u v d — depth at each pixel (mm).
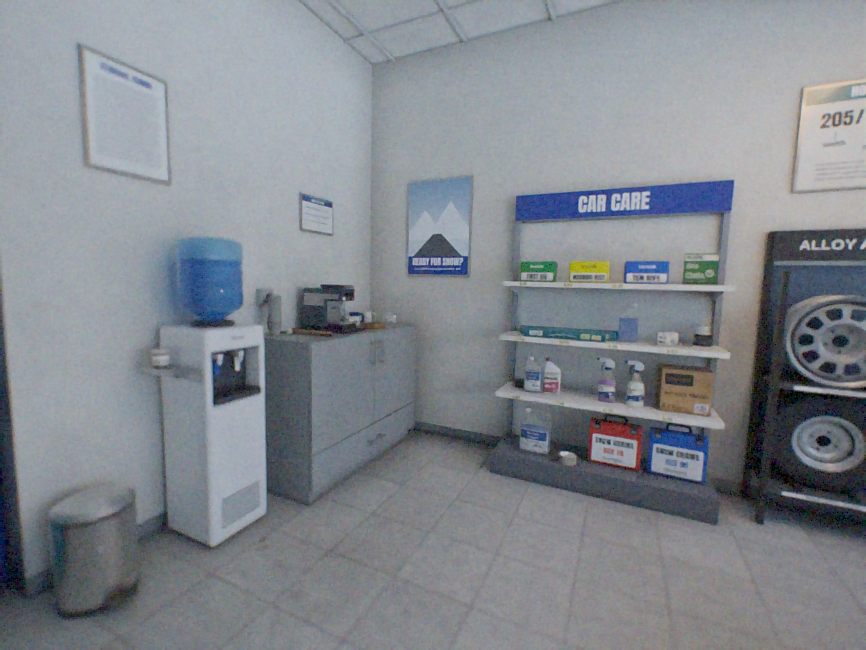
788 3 2082
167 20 1793
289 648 1308
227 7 2048
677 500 2111
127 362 1735
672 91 2330
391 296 3273
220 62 2033
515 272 2761
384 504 2168
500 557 1767
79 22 1513
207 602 1486
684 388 2176
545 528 1986
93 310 1611
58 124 1477
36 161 1429
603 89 2485
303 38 2522
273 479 2238
